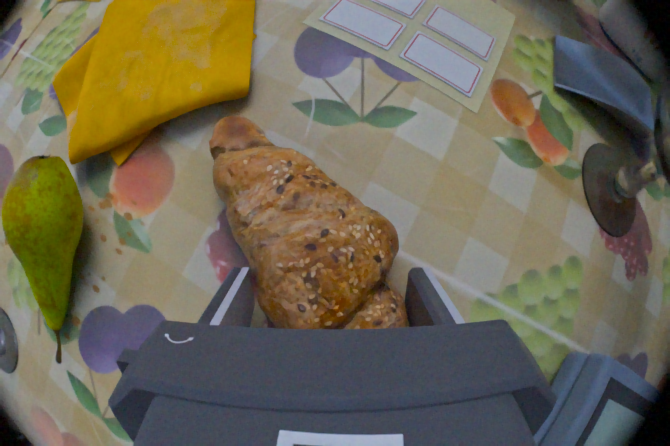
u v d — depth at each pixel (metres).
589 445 0.102
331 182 0.141
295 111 0.184
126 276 0.165
